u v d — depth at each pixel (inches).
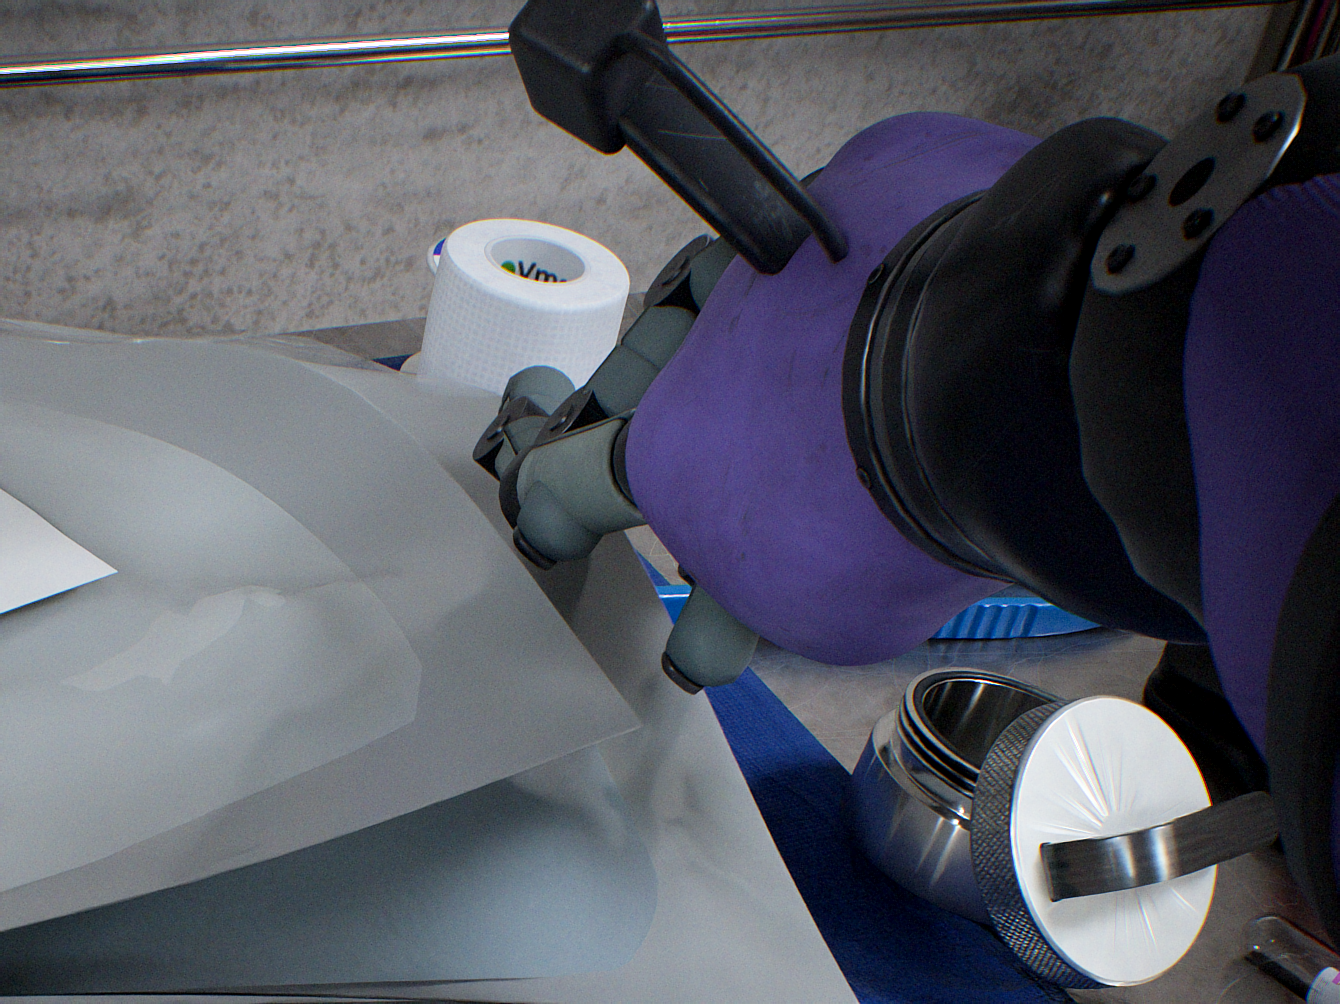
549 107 18.11
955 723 26.03
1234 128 13.52
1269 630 11.01
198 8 31.65
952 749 24.47
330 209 34.20
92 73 28.19
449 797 18.96
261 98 32.77
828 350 17.75
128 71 28.37
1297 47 36.09
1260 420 11.62
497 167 35.02
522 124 34.80
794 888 21.18
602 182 35.97
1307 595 10.44
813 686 27.71
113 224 32.86
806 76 36.51
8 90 31.14
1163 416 13.27
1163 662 28.35
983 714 26.03
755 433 18.30
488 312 26.32
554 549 20.80
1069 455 15.21
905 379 16.54
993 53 37.83
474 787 19.10
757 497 18.31
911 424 16.56
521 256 27.26
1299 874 10.90
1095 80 39.05
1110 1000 24.75
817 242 18.17
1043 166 14.98
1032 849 23.49
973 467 15.56
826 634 18.87
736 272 18.78
